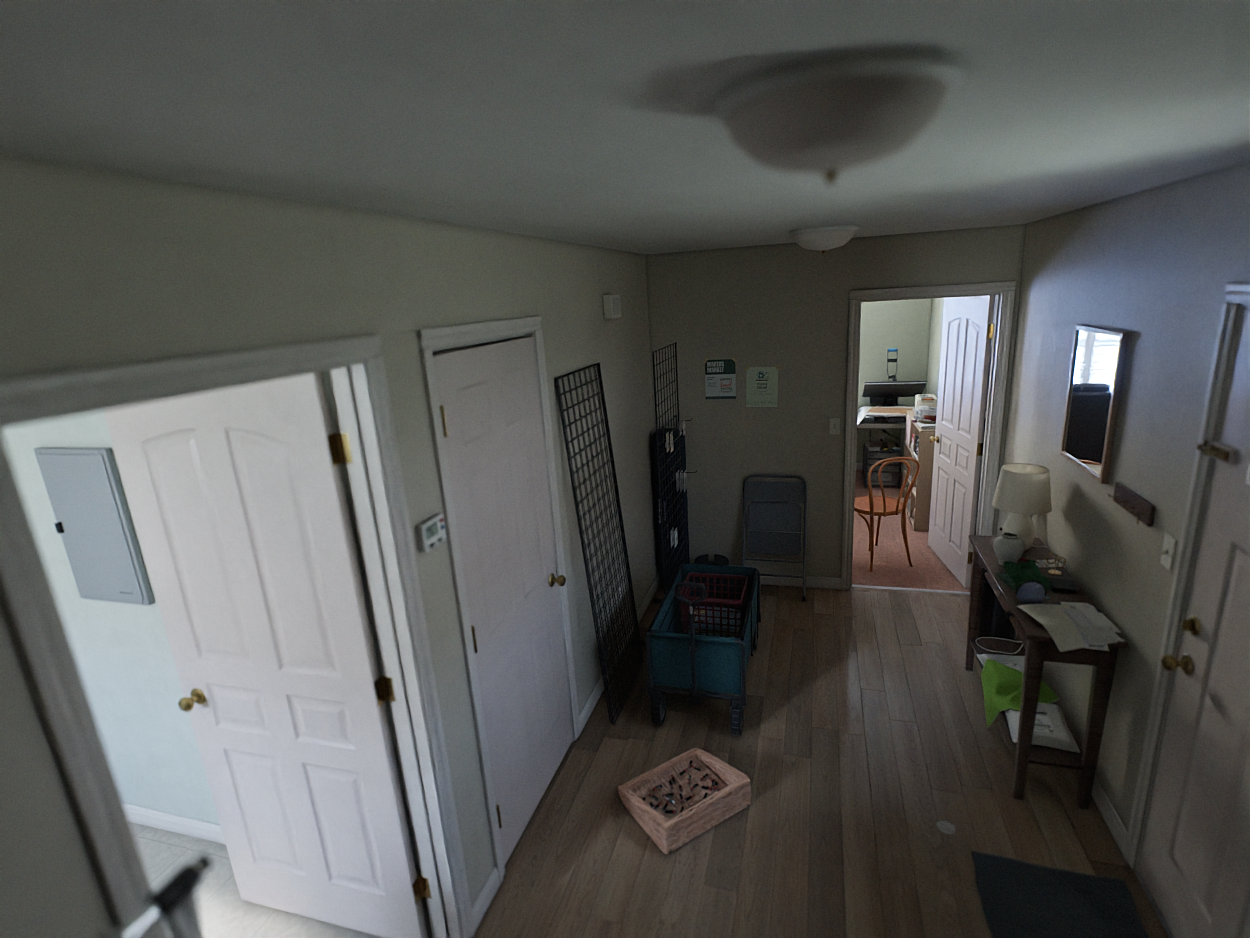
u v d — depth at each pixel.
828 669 3.725
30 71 0.657
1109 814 2.555
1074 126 1.226
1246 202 1.818
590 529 3.446
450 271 2.099
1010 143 1.351
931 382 6.838
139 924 0.811
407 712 1.997
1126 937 2.128
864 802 2.762
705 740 3.204
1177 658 2.126
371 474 1.798
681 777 2.958
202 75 0.697
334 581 1.892
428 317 1.986
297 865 2.326
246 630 2.055
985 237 3.846
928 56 0.754
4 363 0.954
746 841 2.605
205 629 2.112
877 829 2.622
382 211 1.739
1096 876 2.350
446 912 2.218
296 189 1.360
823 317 4.222
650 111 0.943
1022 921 2.205
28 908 0.995
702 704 3.483
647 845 2.615
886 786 2.841
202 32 0.593
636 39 0.673
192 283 1.237
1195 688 2.023
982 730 3.151
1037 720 2.854
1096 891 2.295
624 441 4.025
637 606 4.387
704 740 3.204
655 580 4.837
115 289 1.102
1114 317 2.620
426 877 2.197
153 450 1.963
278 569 1.946
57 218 1.017
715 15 0.626
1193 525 2.029
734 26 0.656
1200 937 1.974
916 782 2.853
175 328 1.206
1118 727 2.523
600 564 3.306
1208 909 1.946
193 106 0.795
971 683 3.516
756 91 0.813
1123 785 2.474
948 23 0.683
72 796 1.048
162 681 2.595
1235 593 1.841
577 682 3.296
